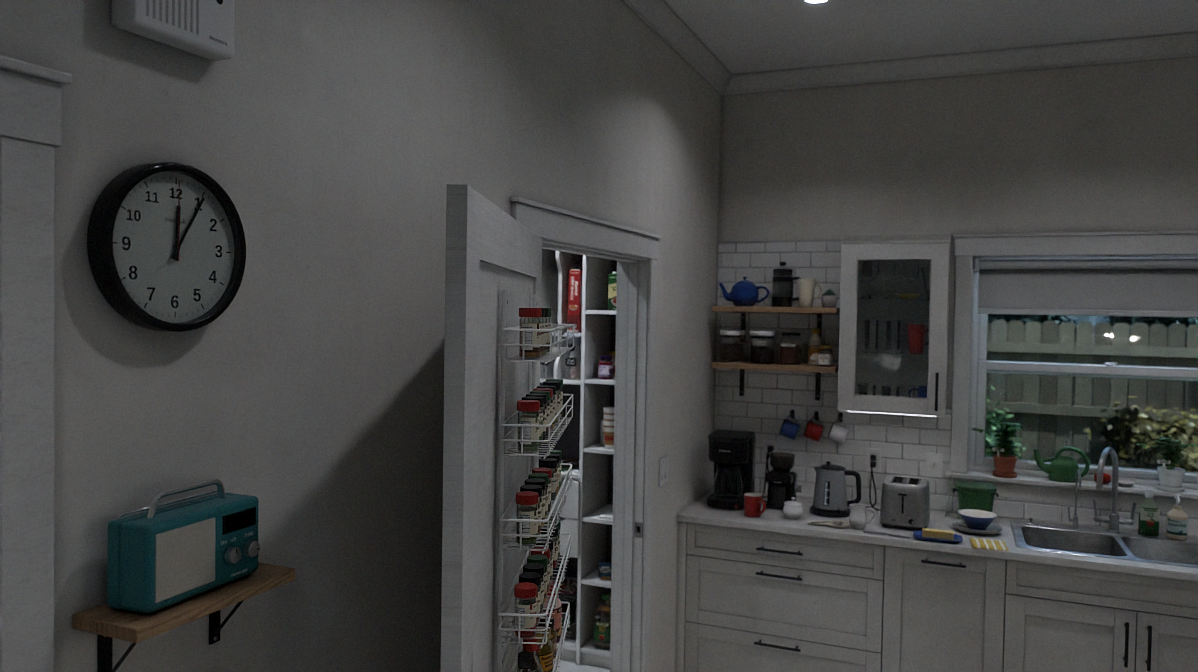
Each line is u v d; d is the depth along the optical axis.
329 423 1.680
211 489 1.415
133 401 1.276
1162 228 3.657
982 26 3.527
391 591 1.883
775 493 4.046
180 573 1.230
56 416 1.166
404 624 1.932
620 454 3.459
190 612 1.224
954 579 3.444
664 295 3.611
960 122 3.958
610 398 4.661
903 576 3.519
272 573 1.390
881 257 3.790
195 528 1.255
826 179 4.197
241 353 1.468
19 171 1.097
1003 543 3.433
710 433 4.366
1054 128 3.809
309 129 1.607
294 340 1.585
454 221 1.369
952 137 3.972
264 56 1.499
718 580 3.824
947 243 3.684
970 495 3.787
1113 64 3.717
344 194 1.704
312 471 1.639
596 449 4.316
